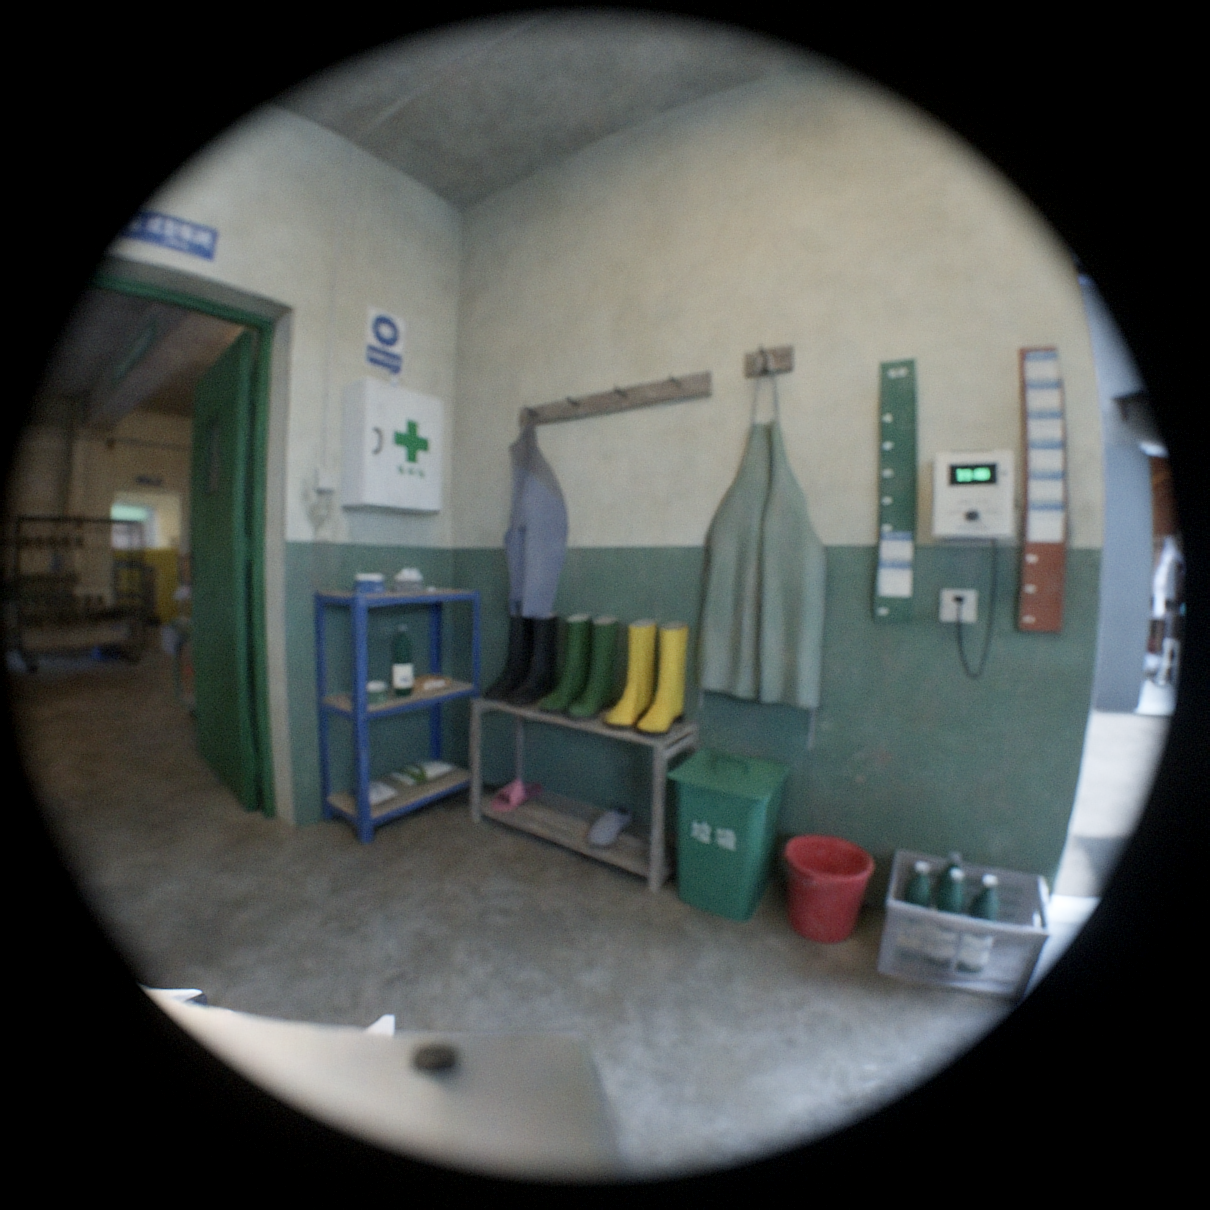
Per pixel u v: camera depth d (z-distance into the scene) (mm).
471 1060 56
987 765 1341
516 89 1686
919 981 1161
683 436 1835
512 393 2286
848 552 1545
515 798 2076
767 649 1590
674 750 1669
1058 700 1239
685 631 1790
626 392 1937
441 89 1662
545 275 2161
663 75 1605
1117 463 3483
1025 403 1240
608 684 1954
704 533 1804
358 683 1827
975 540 1340
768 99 1575
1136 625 3464
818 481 1586
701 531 1810
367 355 2101
